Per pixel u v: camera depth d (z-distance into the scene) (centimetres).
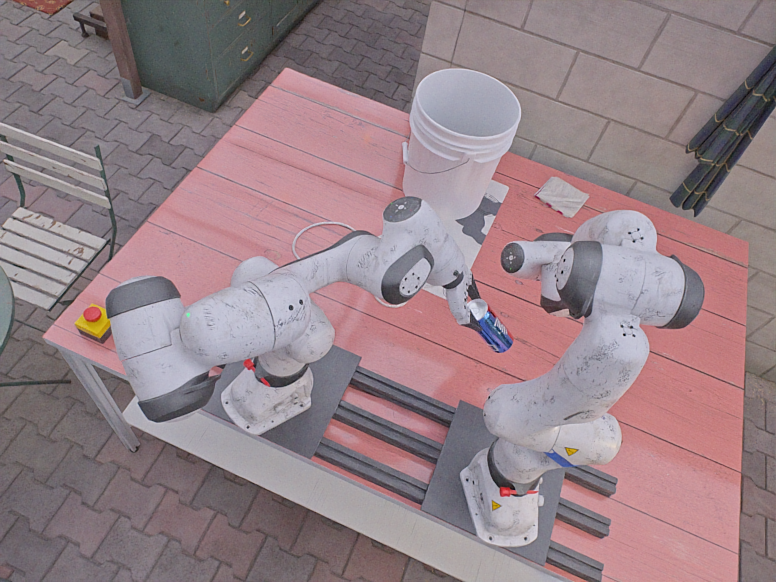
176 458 217.7
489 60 204.9
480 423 143.4
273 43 352.9
